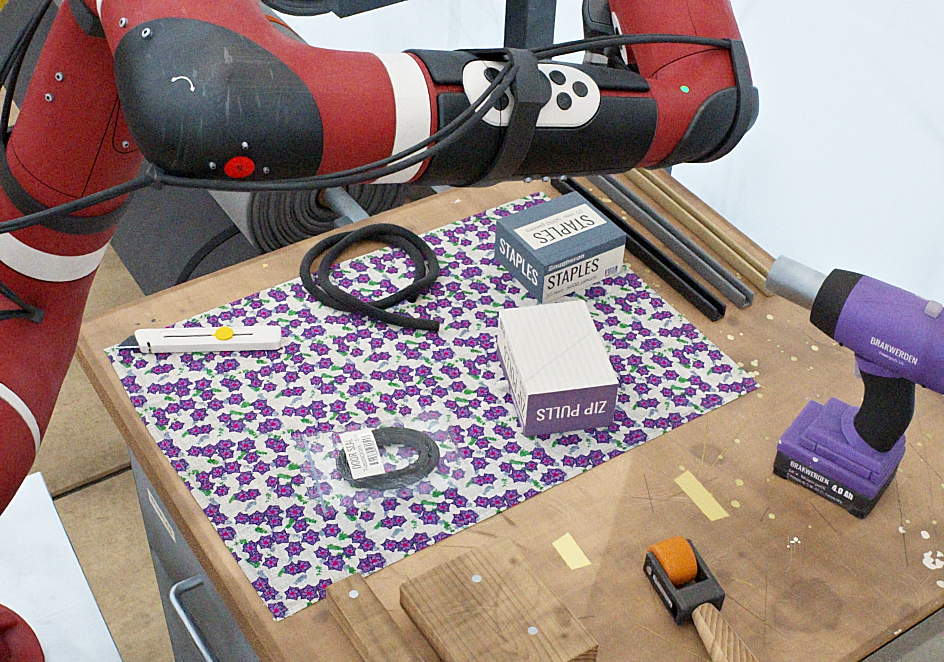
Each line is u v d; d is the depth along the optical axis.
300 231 1.871
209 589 1.325
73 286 1.083
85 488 2.406
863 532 1.216
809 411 1.267
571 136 0.910
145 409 1.310
